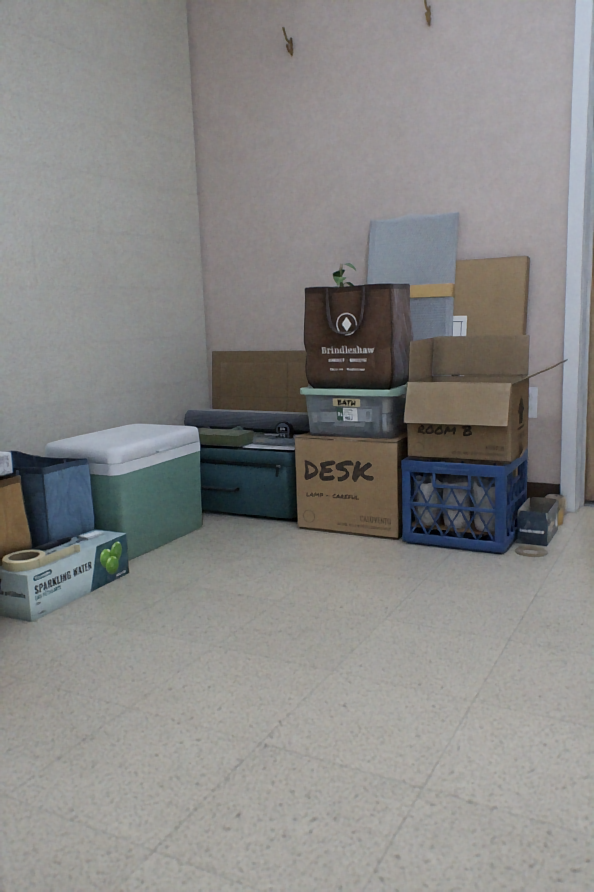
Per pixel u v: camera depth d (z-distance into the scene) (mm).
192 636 1862
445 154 2830
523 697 1524
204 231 3373
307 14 2988
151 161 3077
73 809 1233
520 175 2721
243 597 2101
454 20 2739
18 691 1626
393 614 1949
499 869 1072
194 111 3295
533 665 1655
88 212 2784
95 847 1144
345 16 2920
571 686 1561
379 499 2564
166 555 2490
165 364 3218
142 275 3062
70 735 1448
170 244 3209
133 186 2990
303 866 1089
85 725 1480
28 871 1103
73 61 2690
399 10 2823
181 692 1591
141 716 1504
